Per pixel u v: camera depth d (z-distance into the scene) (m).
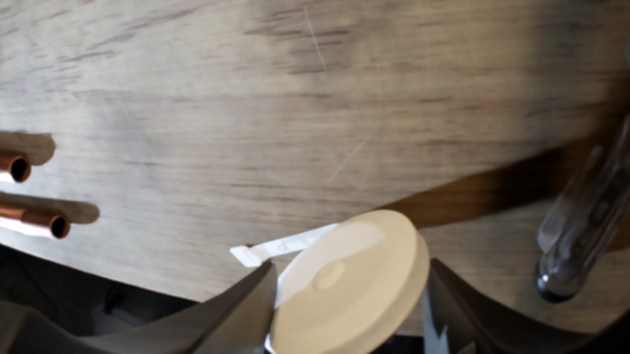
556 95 0.096
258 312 0.119
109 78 0.179
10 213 0.287
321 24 0.124
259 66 0.142
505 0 0.094
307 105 0.141
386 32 0.115
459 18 0.103
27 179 0.251
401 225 0.129
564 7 0.085
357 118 0.134
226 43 0.143
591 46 0.085
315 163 0.151
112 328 1.623
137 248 0.245
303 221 0.169
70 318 3.340
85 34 0.173
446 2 0.102
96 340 0.073
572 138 0.099
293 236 0.176
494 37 0.100
